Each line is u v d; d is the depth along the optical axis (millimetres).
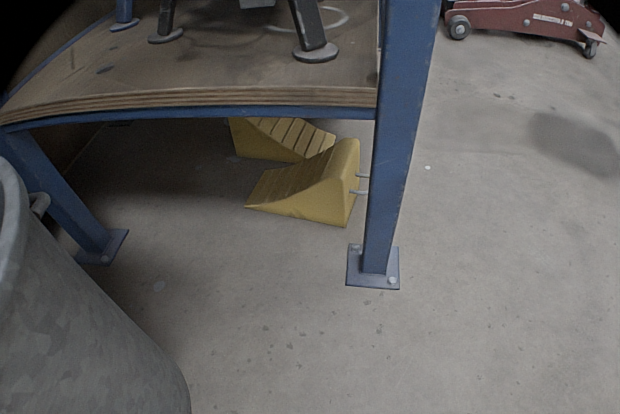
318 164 550
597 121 776
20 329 151
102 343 232
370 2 419
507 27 1040
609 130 753
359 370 433
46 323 173
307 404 410
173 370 388
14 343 145
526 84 878
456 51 1003
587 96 854
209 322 478
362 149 701
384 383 423
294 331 467
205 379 430
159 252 555
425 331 462
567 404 395
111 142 757
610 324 456
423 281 509
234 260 541
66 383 185
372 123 757
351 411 404
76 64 351
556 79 907
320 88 275
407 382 422
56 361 177
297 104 290
